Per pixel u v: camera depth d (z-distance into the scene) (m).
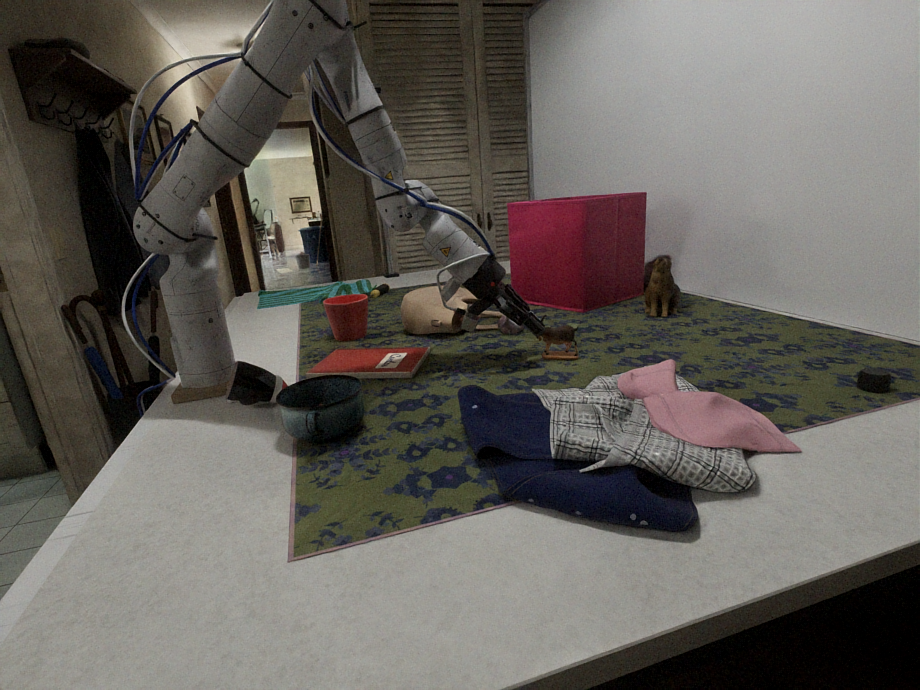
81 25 2.404
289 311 1.561
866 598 0.434
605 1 1.533
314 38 0.690
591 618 0.369
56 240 1.870
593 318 1.182
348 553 0.459
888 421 0.610
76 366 1.871
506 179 2.644
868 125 0.889
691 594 0.383
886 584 0.438
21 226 1.705
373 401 0.800
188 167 0.755
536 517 0.487
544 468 0.564
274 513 0.529
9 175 1.659
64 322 1.825
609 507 0.460
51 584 0.451
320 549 0.466
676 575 0.402
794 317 1.058
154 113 0.750
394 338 1.154
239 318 1.520
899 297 0.884
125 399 1.962
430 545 0.461
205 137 0.731
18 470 2.378
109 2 2.828
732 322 1.060
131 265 2.158
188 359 0.867
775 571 0.398
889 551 0.409
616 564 0.419
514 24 2.443
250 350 1.159
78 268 2.018
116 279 2.195
